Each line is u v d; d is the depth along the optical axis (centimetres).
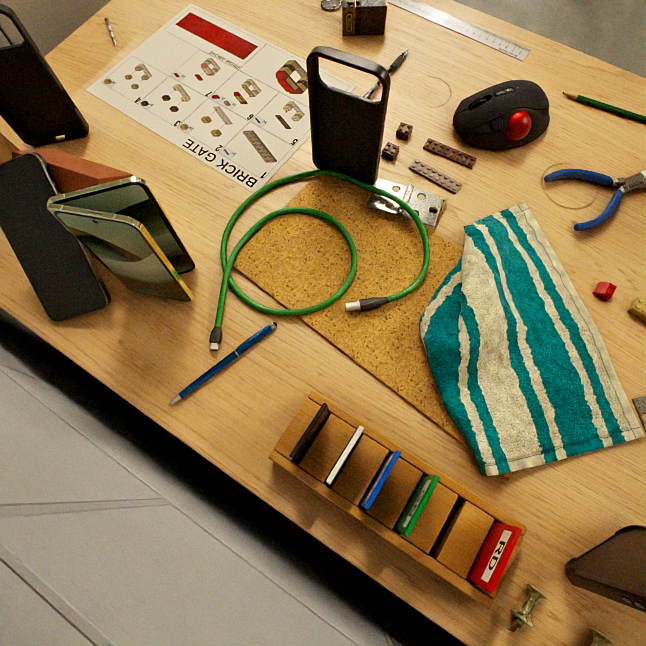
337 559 69.5
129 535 24.8
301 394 44.2
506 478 41.0
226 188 53.1
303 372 45.0
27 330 86.6
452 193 52.2
